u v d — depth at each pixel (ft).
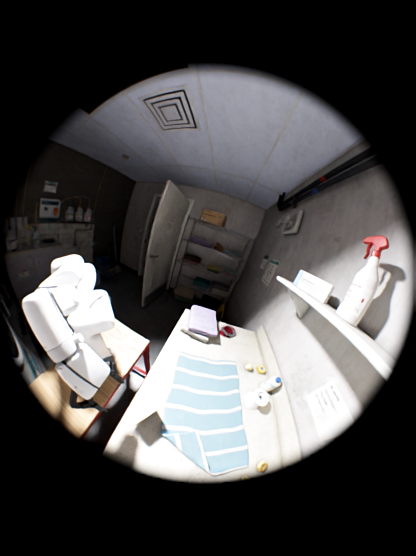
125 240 7.978
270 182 3.090
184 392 0.946
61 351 0.196
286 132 0.841
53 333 0.193
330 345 0.701
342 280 0.860
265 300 3.048
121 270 8.179
